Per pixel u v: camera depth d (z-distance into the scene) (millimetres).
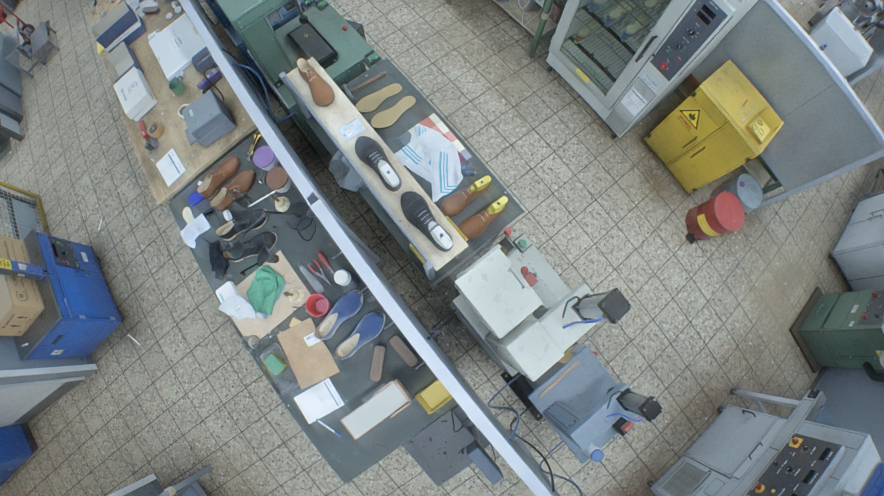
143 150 2041
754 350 2580
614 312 1048
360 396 1721
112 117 3067
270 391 2569
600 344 2625
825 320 2516
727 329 2623
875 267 2233
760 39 1845
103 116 3075
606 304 1053
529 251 2028
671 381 2554
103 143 3009
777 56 1810
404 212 1512
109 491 2347
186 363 2602
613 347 2618
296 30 2217
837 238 2766
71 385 2441
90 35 3335
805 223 2799
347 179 1940
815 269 2708
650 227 2799
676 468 2242
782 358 2555
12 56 3194
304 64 1669
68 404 2497
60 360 2236
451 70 3081
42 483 2313
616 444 2469
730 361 2569
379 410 1553
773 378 2523
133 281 2732
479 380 2586
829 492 1154
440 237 1412
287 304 1806
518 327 1461
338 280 1593
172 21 2260
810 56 1604
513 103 3014
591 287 2710
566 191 2859
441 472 2363
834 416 2024
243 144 1988
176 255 2776
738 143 2058
